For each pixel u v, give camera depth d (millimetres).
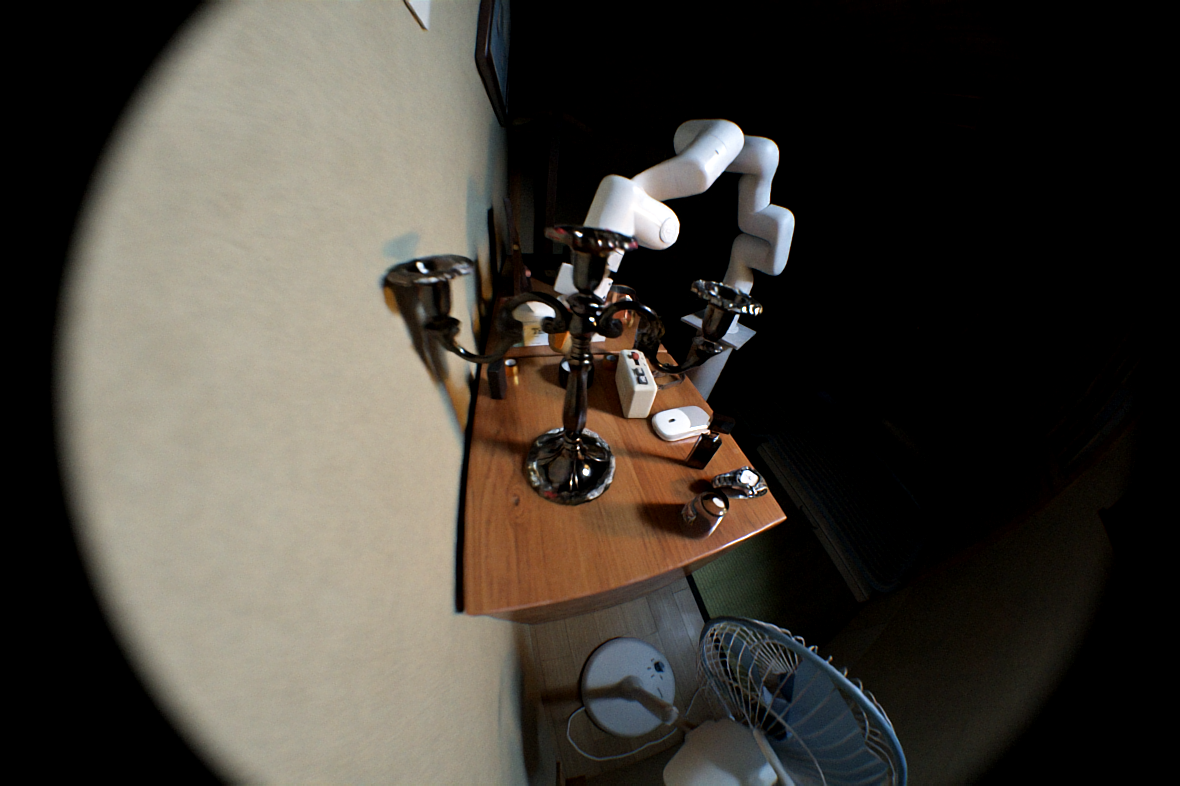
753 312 187
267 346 59
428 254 233
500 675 261
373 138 103
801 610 750
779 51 964
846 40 599
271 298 60
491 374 382
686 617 744
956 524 665
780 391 1976
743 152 417
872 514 1004
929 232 1615
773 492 1206
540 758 264
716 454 395
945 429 1871
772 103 1389
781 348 2690
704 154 353
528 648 552
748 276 712
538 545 257
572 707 497
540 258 1088
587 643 654
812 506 1068
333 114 65
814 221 2288
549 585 227
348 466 106
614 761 379
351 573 87
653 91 1270
